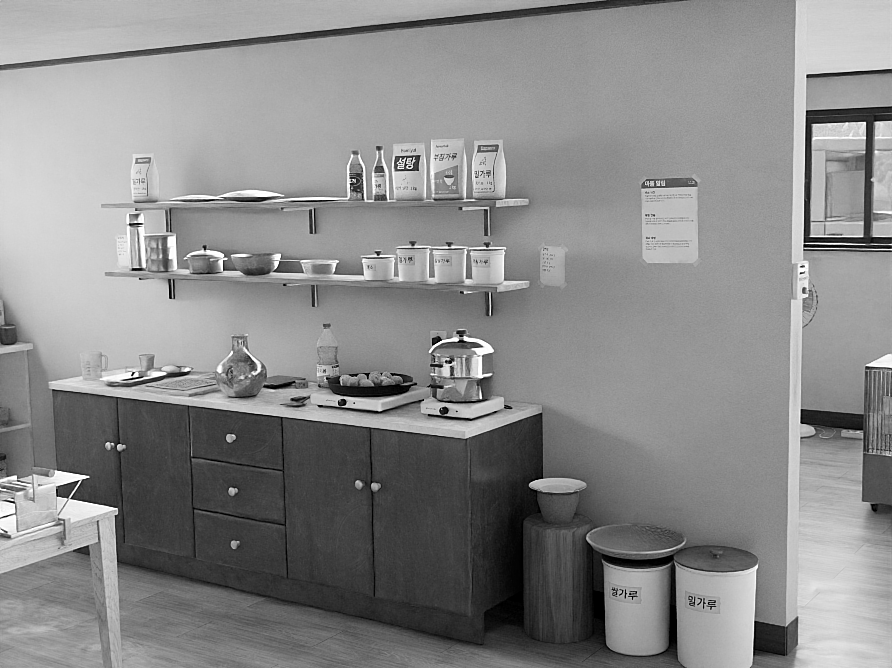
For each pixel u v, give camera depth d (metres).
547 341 4.636
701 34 4.165
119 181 5.837
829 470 6.856
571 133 4.480
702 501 4.359
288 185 5.257
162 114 5.627
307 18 4.612
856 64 7.119
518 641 4.429
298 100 5.173
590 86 4.416
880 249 7.676
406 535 4.439
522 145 4.599
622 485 4.529
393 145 4.769
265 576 4.953
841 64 7.099
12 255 6.346
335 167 5.104
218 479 4.940
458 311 4.845
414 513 4.407
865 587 4.927
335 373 5.137
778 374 4.151
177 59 5.535
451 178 4.605
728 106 4.141
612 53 4.354
